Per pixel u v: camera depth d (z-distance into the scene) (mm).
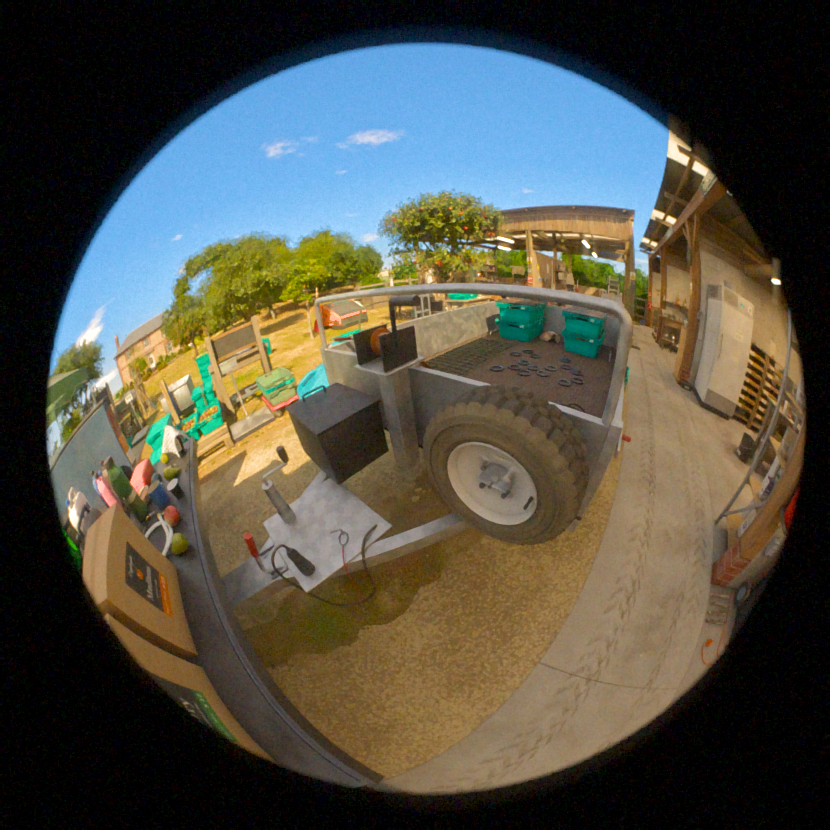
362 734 323
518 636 778
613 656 487
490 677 613
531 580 1030
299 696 462
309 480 1817
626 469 1528
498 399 530
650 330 6330
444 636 838
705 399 1894
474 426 564
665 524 1012
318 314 1246
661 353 3998
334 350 1299
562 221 3853
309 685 541
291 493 1698
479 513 715
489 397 563
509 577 1071
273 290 8807
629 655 439
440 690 581
